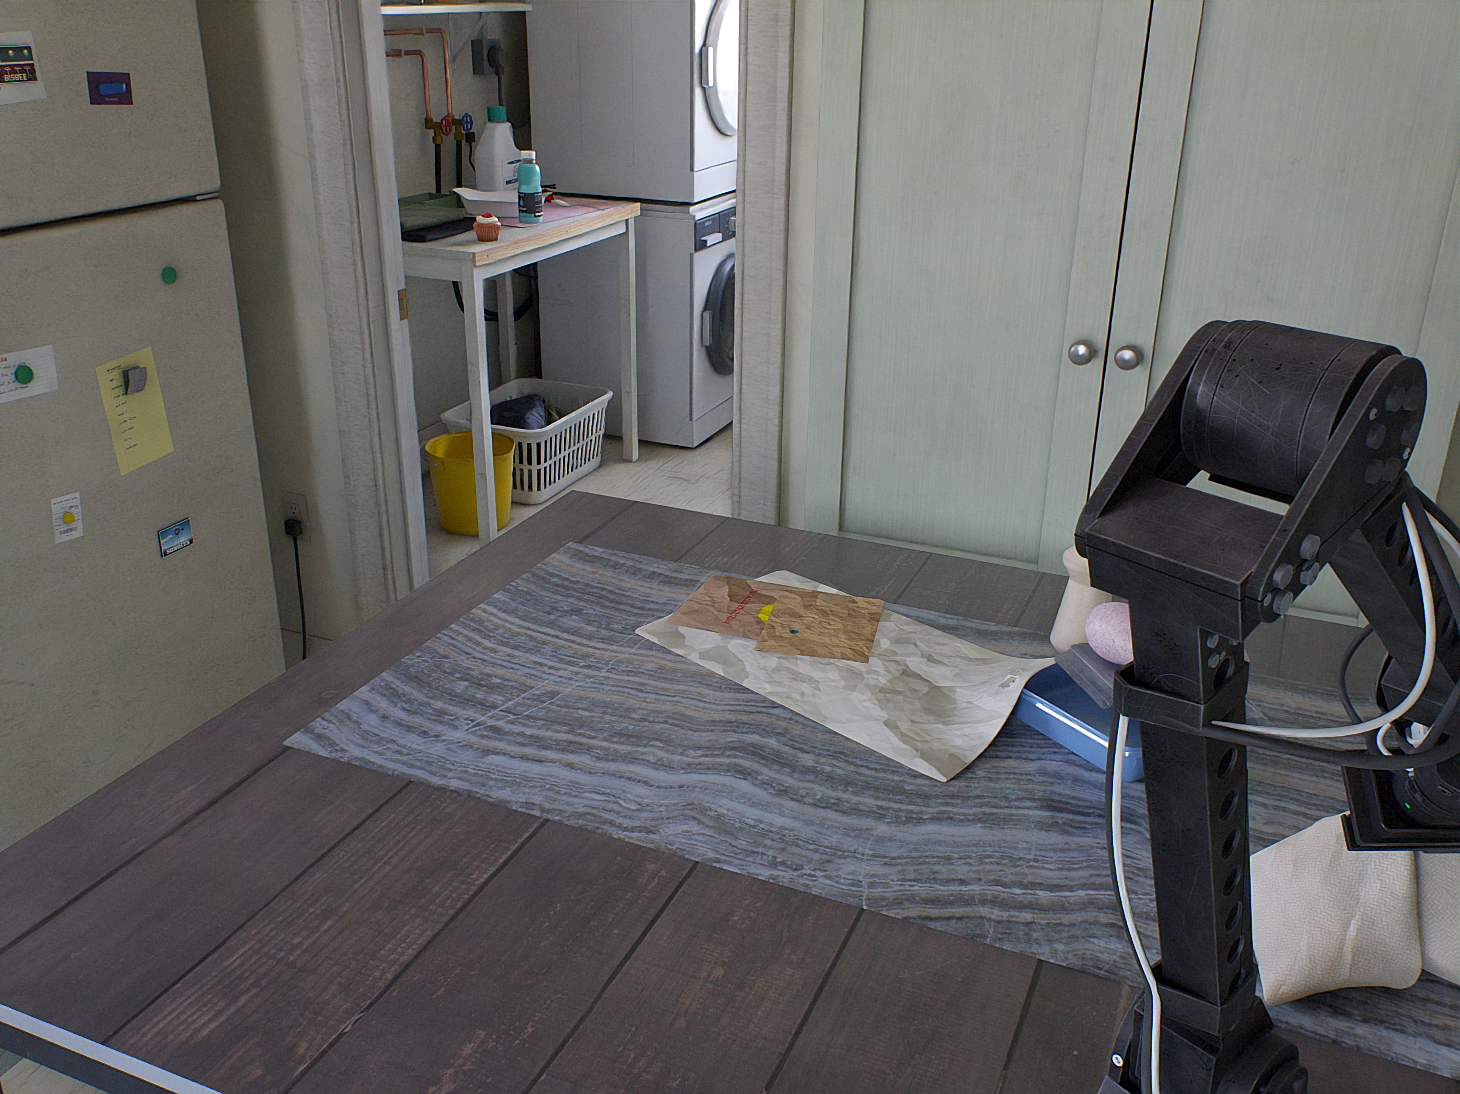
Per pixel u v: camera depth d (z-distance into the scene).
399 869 1.172
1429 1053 0.983
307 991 1.032
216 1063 0.964
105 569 2.379
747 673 1.501
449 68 4.326
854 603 1.667
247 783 1.295
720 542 1.860
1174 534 0.530
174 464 2.487
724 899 1.138
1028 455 1.921
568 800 1.268
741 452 2.487
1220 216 1.708
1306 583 0.519
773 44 2.190
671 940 1.089
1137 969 1.061
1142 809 1.265
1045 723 1.379
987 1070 0.964
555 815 1.245
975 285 1.865
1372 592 0.689
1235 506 0.535
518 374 5.089
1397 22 1.560
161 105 2.327
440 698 1.445
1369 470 0.530
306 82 2.576
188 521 2.536
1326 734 0.555
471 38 4.338
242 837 1.214
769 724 1.401
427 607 1.659
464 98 4.488
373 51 2.597
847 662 1.528
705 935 1.095
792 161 2.262
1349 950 1.007
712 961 1.066
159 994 1.028
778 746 1.361
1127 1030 0.744
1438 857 1.030
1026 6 1.713
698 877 1.165
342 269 2.707
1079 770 1.326
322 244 2.697
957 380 1.924
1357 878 1.028
